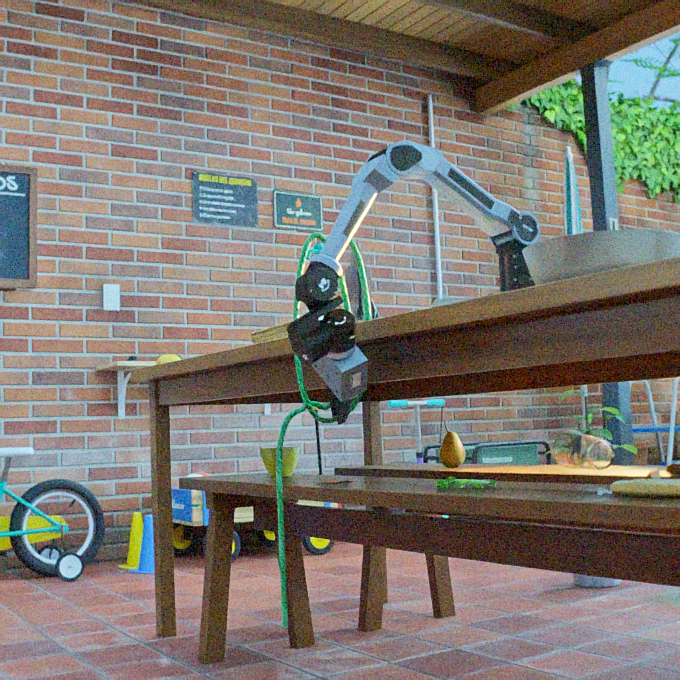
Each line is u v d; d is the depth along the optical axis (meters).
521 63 5.511
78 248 4.139
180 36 4.514
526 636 2.349
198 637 2.488
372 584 2.519
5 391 3.903
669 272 1.065
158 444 2.539
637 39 4.500
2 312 3.927
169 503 2.539
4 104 4.014
